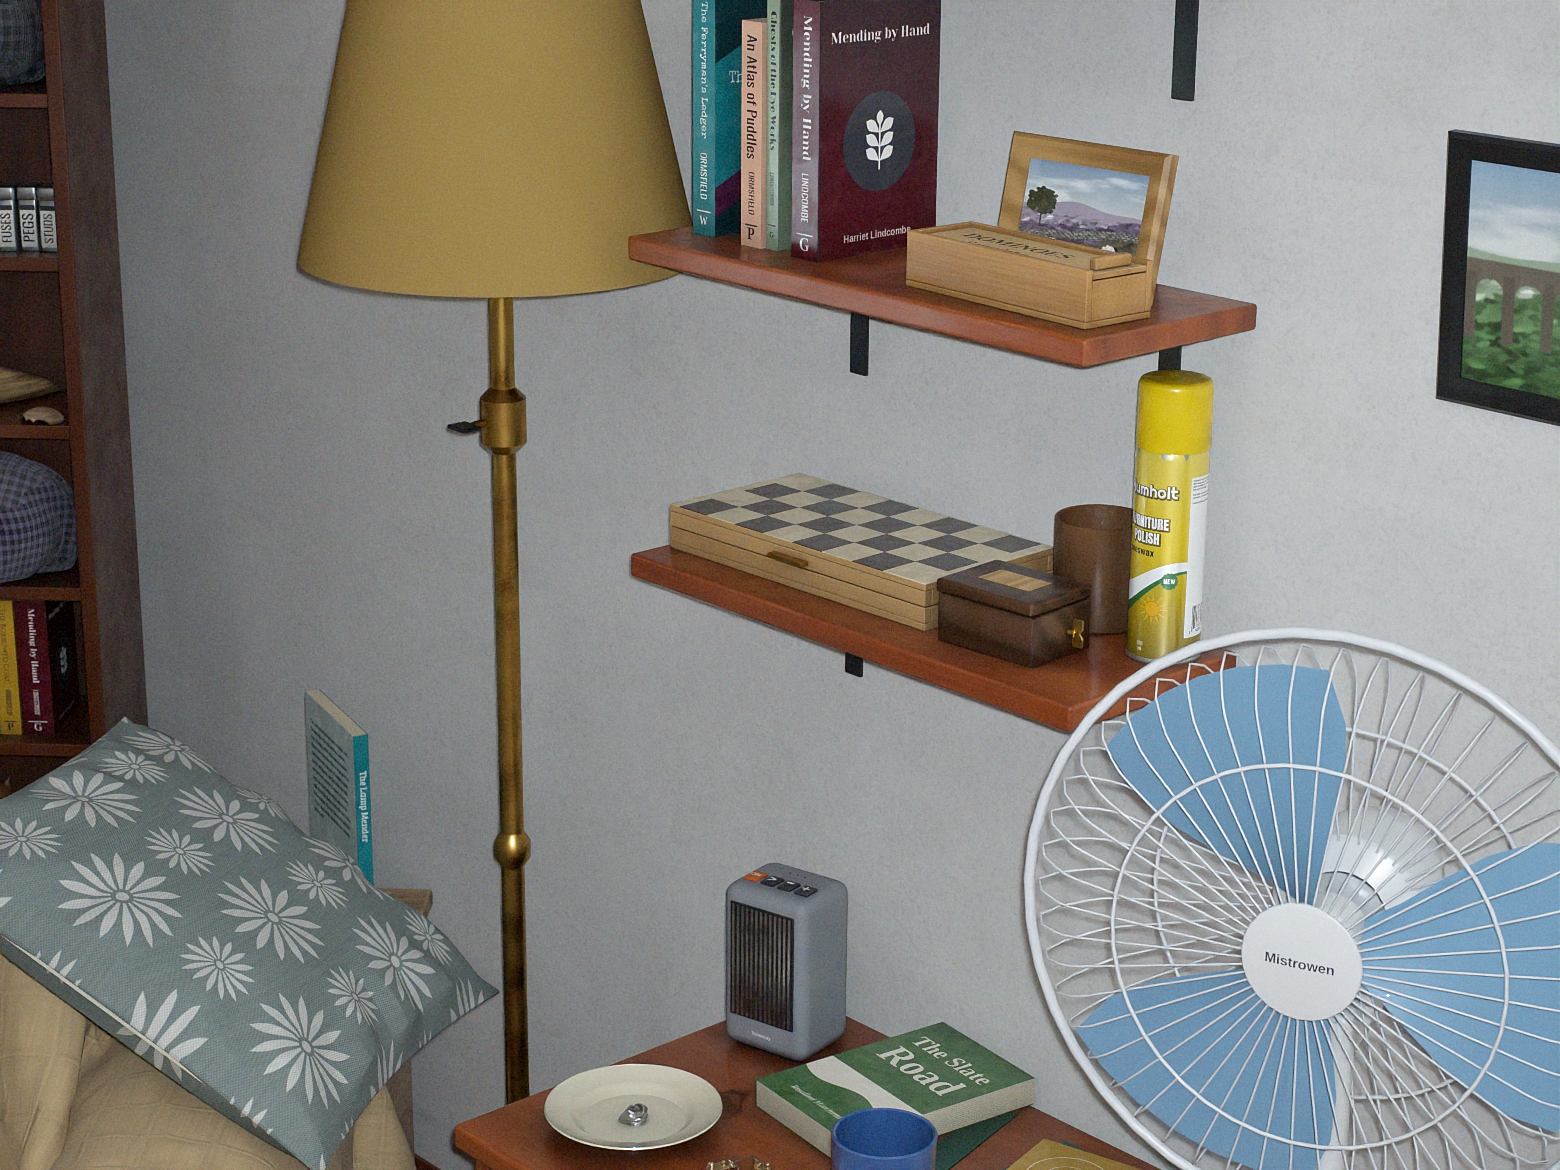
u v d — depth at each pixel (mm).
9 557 3084
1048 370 2322
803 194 2247
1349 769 2172
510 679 2638
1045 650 2165
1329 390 2116
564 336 2791
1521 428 1998
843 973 2556
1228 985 1867
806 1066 2484
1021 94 2285
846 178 2251
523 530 2905
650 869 2858
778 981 2519
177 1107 2413
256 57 3100
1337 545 2138
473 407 2928
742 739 2709
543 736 2950
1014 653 2167
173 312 3337
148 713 3576
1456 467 2045
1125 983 2394
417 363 2987
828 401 2526
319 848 2654
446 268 2364
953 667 2163
